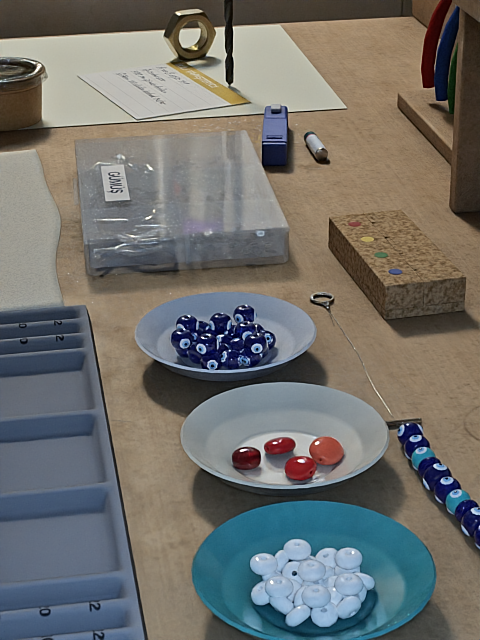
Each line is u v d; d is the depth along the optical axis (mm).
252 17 1562
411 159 1083
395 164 1073
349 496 660
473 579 601
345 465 672
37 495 644
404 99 1179
